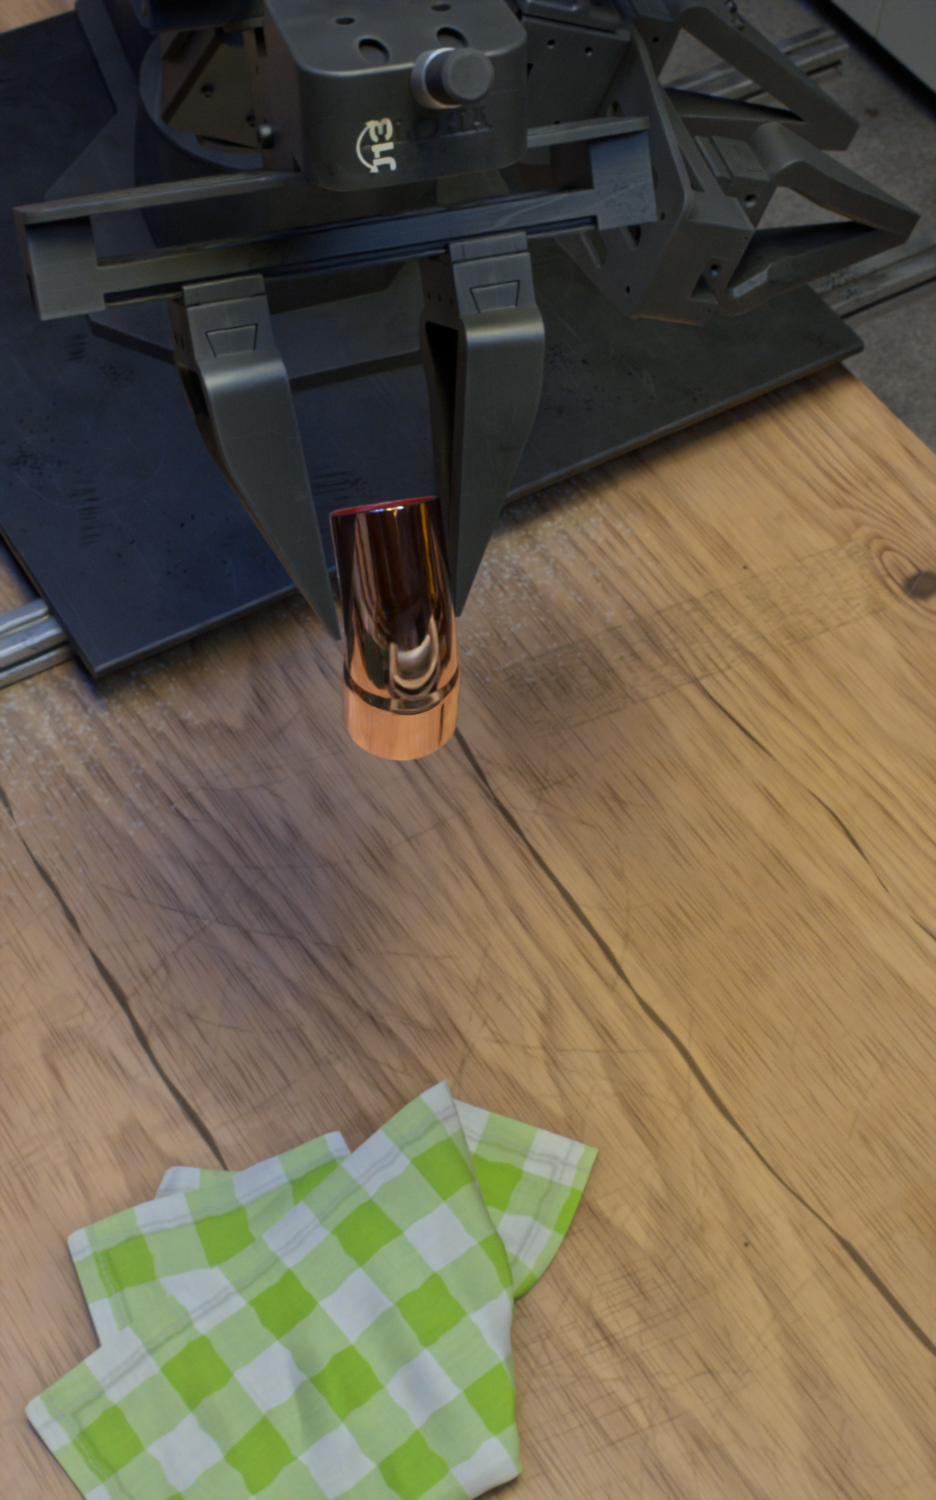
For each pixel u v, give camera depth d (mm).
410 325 1083
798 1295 853
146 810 964
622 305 693
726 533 1065
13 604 1024
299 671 1009
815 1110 897
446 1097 867
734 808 977
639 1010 919
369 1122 886
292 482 591
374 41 491
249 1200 858
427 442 1053
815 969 933
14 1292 841
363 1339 815
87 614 987
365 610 609
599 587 1044
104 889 941
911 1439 824
